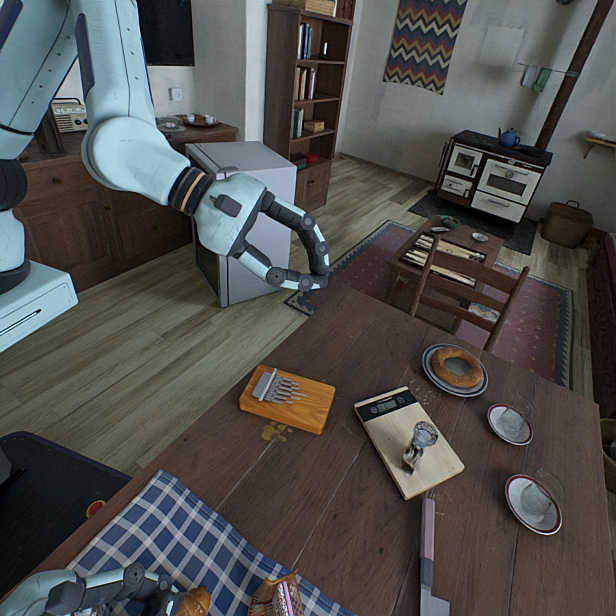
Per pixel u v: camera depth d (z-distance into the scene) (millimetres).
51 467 1114
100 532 610
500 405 942
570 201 3974
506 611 608
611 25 3272
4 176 626
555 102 3460
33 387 1594
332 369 984
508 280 1383
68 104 2030
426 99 4320
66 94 2073
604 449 1714
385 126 4708
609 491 1603
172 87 2610
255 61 2504
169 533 624
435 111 4324
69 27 552
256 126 2764
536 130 3887
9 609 347
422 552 642
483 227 3839
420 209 3980
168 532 625
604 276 2770
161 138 443
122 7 477
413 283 2489
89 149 406
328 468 759
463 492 759
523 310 2666
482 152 3595
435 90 4219
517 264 3270
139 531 620
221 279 2075
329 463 768
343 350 1048
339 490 726
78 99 2048
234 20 2351
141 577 446
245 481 713
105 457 1401
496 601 617
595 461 869
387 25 4197
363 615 575
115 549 596
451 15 3832
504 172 3539
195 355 1876
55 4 530
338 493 721
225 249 463
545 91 3709
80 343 1825
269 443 784
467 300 1978
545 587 644
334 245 3045
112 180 414
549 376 2135
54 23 537
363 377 976
